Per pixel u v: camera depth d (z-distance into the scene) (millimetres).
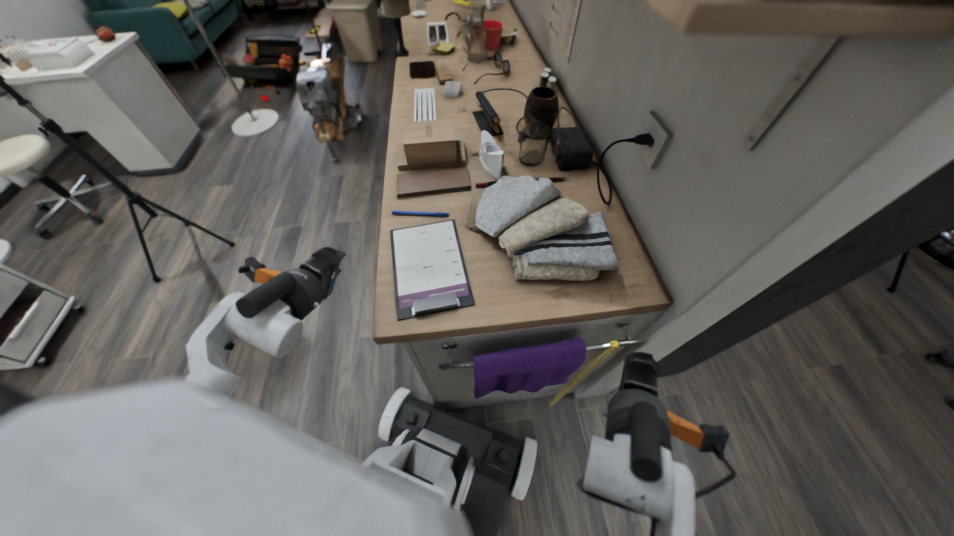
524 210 723
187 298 1645
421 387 1408
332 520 131
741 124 481
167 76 3141
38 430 130
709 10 222
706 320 719
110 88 1771
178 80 3086
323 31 3363
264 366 1446
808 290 762
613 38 817
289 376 1422
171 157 2176
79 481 118
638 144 740
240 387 1387
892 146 319
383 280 706
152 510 115
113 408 150
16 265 1748
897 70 298
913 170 358
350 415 1333
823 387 1404
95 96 1743
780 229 436
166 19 2730
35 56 1573
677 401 1376
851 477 1195
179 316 1582
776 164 432
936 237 1909
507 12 1724
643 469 344
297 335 521
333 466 156
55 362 1426
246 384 1396
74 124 1945
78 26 2579
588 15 937
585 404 1371
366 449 1259
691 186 602
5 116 1842
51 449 125
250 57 2779
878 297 1688
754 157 465
